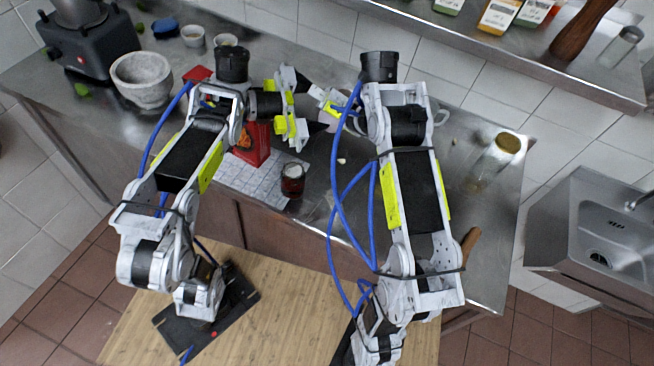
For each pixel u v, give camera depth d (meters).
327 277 0.879
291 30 1.194
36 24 0.967
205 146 0.528
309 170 1.004
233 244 1.341
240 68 0.602
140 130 0.998
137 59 1.023
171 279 0.463
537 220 1.261
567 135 1.077
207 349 0.755
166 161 0.490
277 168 0.987
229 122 0.571
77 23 0.972
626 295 1.012
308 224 0.910
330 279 0.877
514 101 1.063
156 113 1.040
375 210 0.961
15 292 1.428
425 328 0.843
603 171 1.120
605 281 1.003
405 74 1.146
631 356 1.734
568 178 1.174
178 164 0.490
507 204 1.036
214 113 0.566
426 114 0.457
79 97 1.033
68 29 0.967
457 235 0.953
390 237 0.922
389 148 0.454
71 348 1.427
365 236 0.913
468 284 0.879
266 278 0.857
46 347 1.416
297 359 0.768
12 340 1.412
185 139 0.532
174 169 0.482
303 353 0.777
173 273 0.457
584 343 1.738
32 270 1.465
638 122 0.960
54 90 1.035
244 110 0.650
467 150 1.134
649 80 0.802
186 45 1.225
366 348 0.622
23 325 1.447
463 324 1.030
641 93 0.657
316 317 0.823
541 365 1.651
